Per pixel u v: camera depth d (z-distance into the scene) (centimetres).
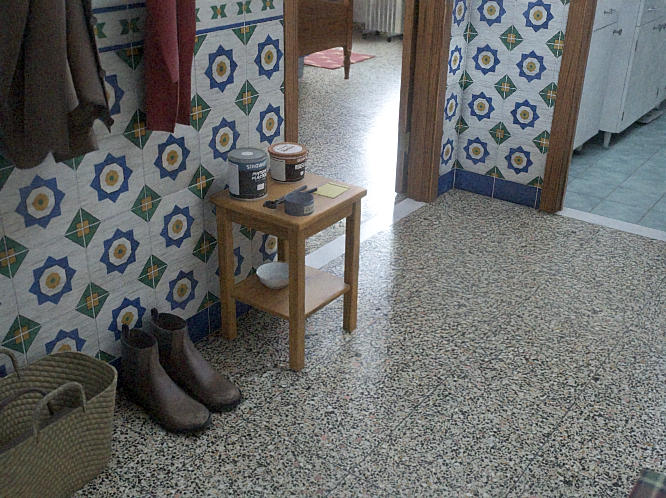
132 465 183.9
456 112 335.7
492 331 242.0
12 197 167.8
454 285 269.0
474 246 298.2
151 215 203.0
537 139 322.3
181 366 207.8
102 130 182.6
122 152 189.3
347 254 229.1
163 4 172.0
